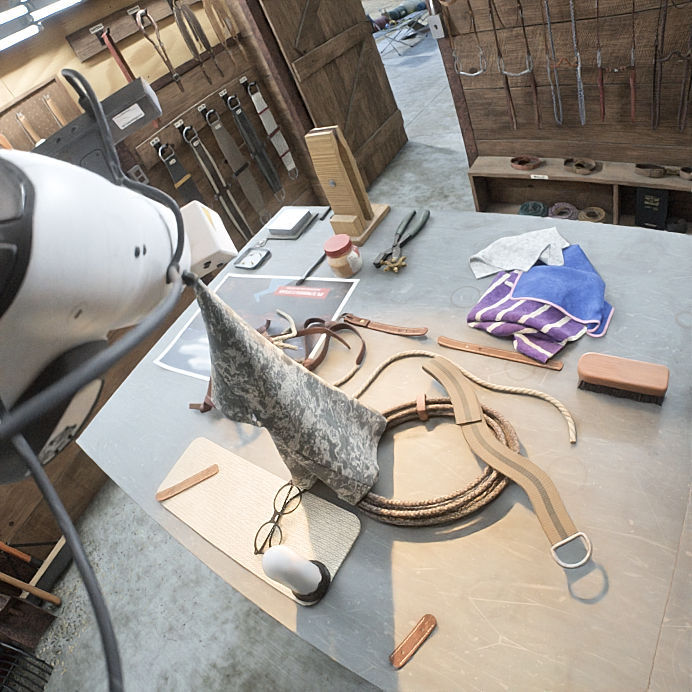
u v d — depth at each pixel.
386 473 0.709
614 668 0.407
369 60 3.114
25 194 0.133
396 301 0.976
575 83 1.659
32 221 0.132
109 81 1.850
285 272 1.214
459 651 0.487
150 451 0.936
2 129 1.510
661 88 1.462
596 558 0.500
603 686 0.400
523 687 0.430
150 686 1.414
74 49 1.657
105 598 1.759
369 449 0.704
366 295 1.026
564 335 0.727
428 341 0.866
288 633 1.432
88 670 1.527
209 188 2.486
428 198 3.015
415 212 1.172
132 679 1.452
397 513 0.619
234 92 2.428
